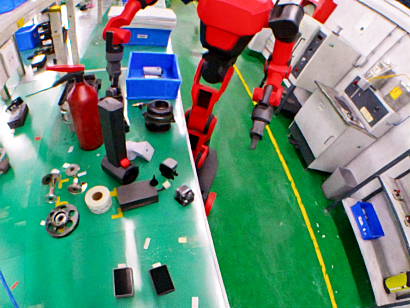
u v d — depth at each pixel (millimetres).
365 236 1879
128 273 560
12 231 412
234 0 303
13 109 362
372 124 1510
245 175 1838
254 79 2380
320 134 1788
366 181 1631
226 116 1924
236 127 1942
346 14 1101
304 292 1843
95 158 572
